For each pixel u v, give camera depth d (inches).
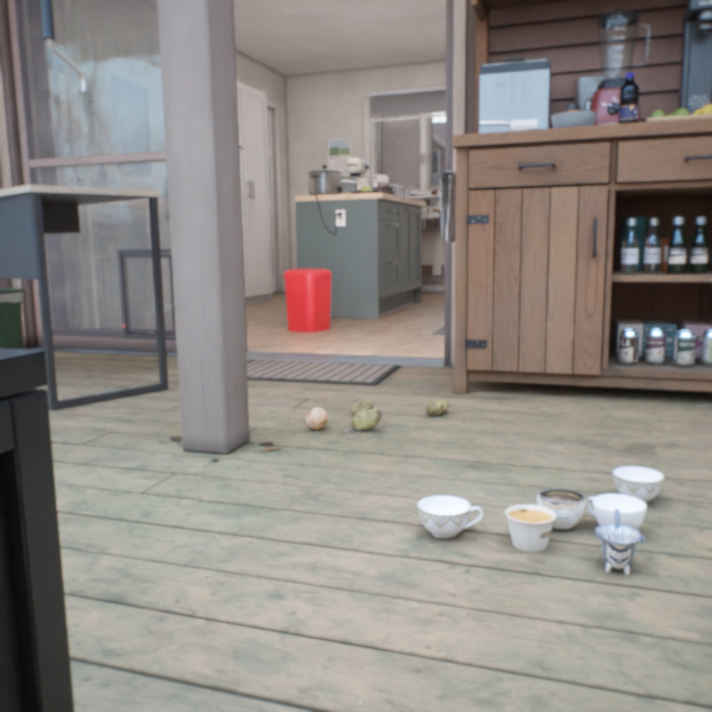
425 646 38.47
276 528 54.78
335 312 208.33
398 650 38.19
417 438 79.33
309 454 74.00
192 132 69.45
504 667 36.47
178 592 44.90
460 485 63.87
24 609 14.74
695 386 92.44
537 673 35.92
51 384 95.28
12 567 14.61
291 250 326.02
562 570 47.07
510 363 98.53
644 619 40.91
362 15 232.40
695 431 80.46
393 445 76.72
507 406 94.06
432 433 81.31
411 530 53.99
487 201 96.08
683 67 100.11
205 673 36.34
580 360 95.44
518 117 100.32
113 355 143.73
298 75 311.88
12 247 98.53
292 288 176.47
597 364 94.82
